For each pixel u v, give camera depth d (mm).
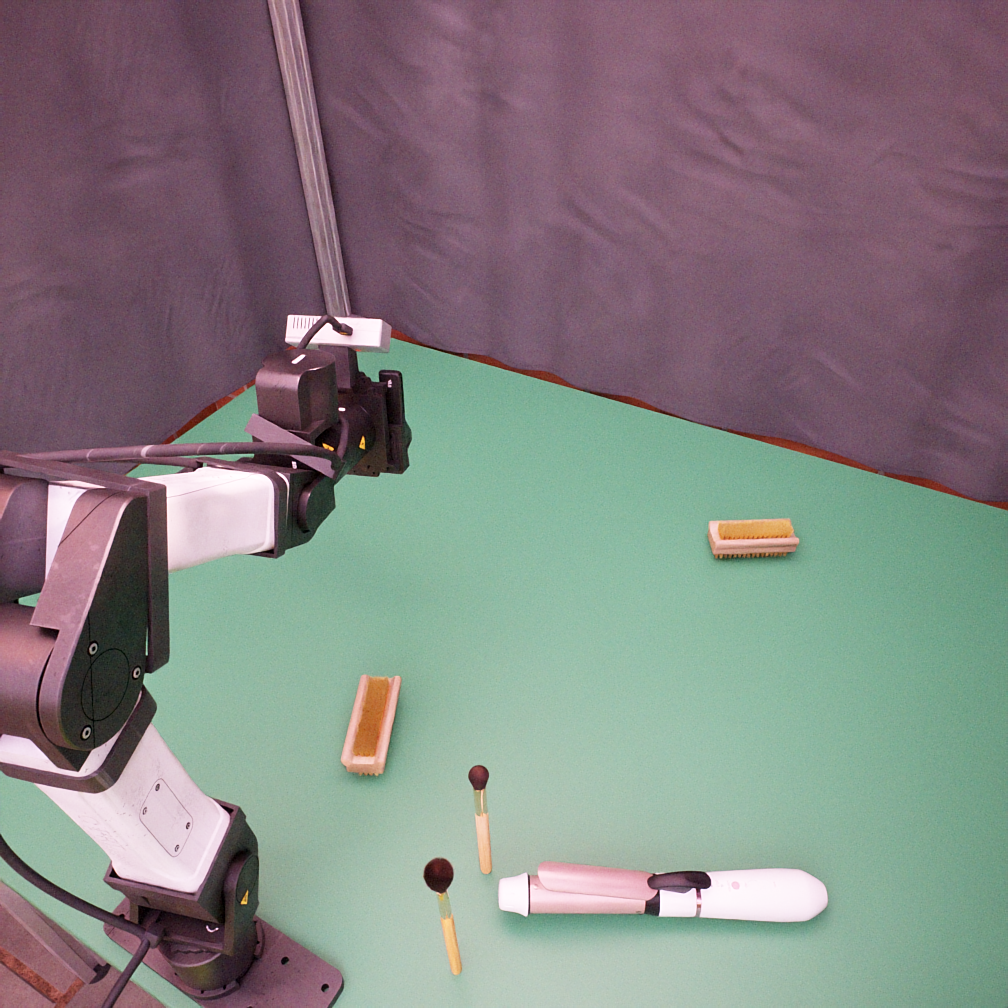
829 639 879
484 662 868
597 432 1170
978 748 777
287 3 1076
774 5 832
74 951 1252
